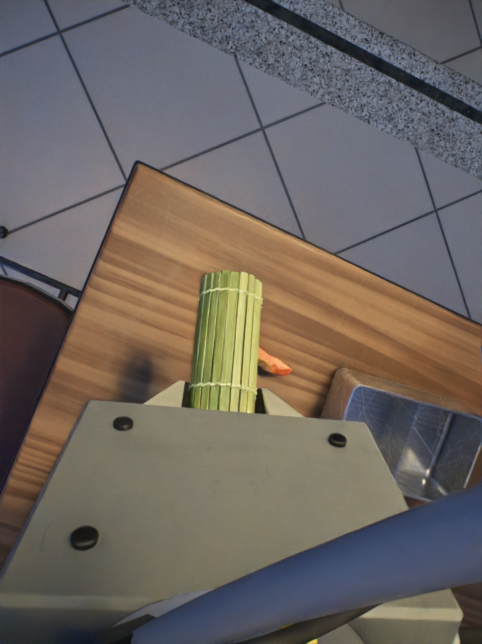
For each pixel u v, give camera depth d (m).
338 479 0.146
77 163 1.006
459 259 1.153
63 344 0.342
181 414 0.167
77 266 1.041
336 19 1.026
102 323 0.342
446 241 1.142
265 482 0.140
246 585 0.052
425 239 1.134
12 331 0.603
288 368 0.361
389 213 1.112
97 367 0.347
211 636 0.057
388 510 0.136
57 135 0.993
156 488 0.131
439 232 1.135
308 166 1.070
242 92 1.026
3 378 0.611
